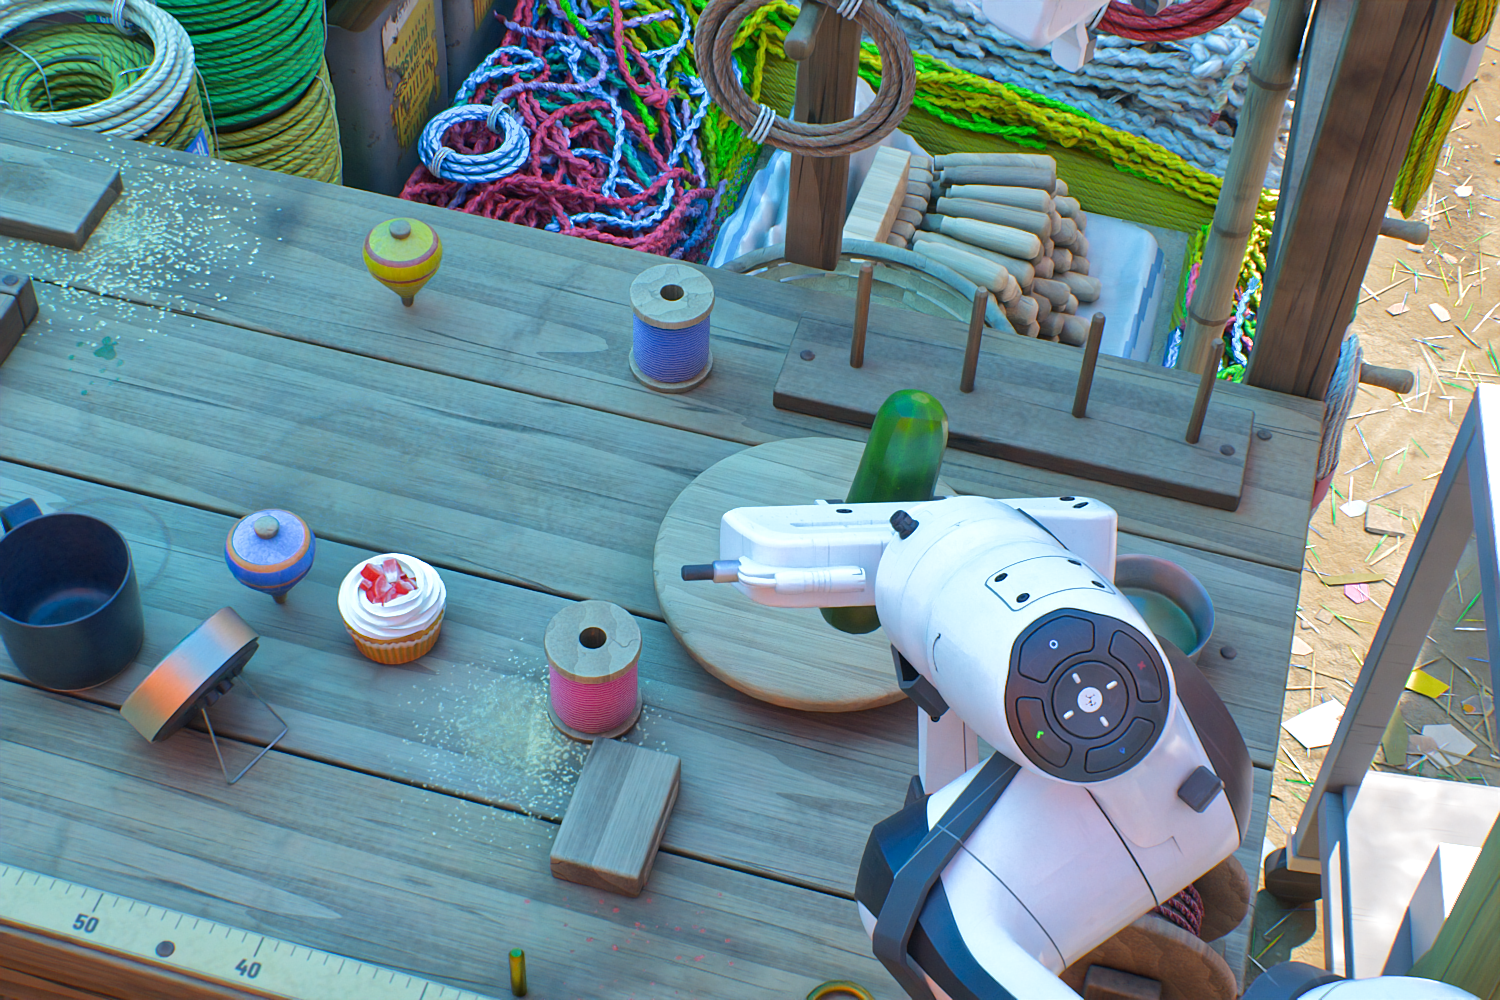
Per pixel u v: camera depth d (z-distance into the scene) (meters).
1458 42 1.488
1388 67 1.381
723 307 1.630
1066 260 2.750
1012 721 0.899
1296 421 1.576
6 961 1.365
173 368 1.569
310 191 1.695
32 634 1.331
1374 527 2.572
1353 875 2.011
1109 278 2.819
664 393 1.571
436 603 1.397
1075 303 2.745
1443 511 1.783
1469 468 1.715
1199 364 2.349
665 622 1.444
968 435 1.533
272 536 1.381
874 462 1.164
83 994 1.370
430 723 1.380
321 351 1.585
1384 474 2.633
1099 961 1.171
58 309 1.602
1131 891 0.961
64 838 1.316
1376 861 2.022
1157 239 2.887
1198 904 1.204
